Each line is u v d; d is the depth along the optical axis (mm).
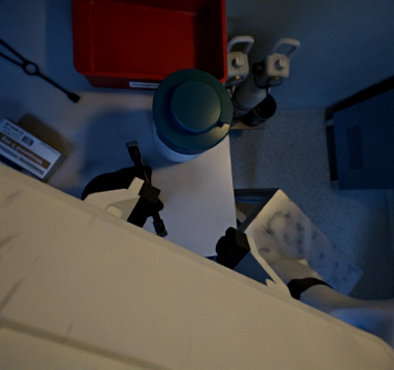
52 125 423
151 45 461
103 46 441
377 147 1223
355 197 1647
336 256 718
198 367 51
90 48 434
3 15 409
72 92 428
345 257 725
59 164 418
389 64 1010
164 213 465
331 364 74
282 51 834
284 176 1527
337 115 1456
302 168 1557
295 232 688
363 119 1287
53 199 65
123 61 449
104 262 58
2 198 57
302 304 93
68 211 65
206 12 480
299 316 85
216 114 305
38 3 421
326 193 1595
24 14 416
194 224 477
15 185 62
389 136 1159
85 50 407
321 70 1011
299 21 681
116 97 448
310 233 699
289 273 614
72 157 429
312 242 700
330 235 1597
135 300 55
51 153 395
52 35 425
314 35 755
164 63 466
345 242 1623
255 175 1482
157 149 451
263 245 665
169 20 470
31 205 60
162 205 450
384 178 1201
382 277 1688
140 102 458
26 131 387
